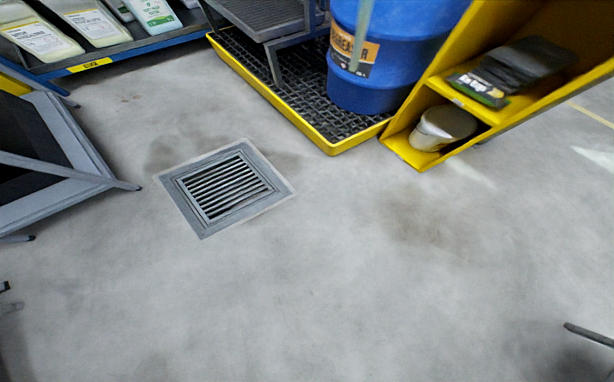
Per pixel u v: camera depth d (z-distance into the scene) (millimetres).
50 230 807
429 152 991
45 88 928
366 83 719
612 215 897
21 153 679
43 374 627
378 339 686
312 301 728
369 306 726
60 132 832
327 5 1556
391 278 766
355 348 674
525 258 809
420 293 747
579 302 749
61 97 987
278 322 699
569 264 804
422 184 935
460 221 866
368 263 786
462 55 580
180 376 633
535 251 822
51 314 691
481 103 562
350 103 860
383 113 926
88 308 701
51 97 931
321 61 1063
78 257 768
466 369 659
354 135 869
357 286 752
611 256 822
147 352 656
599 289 770
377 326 702
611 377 537
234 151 985
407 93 833
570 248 831
